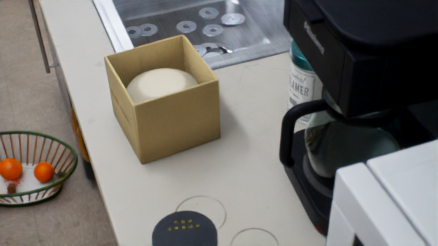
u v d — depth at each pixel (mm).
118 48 1222
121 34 1260
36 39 2863
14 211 2129
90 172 2141
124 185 967
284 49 1211
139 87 995
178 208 932
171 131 980
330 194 889
